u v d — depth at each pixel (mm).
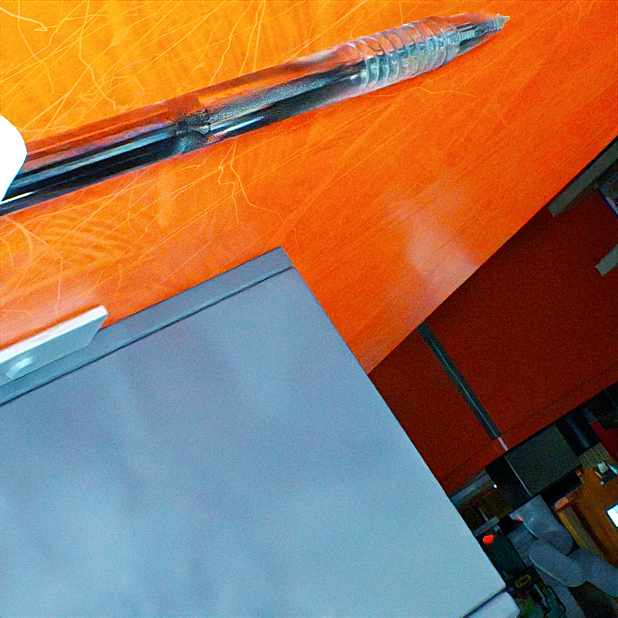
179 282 359
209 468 346
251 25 246
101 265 311
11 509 323
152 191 289
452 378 3887
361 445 365
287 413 361
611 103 472
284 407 361
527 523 5030
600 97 455
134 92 242
